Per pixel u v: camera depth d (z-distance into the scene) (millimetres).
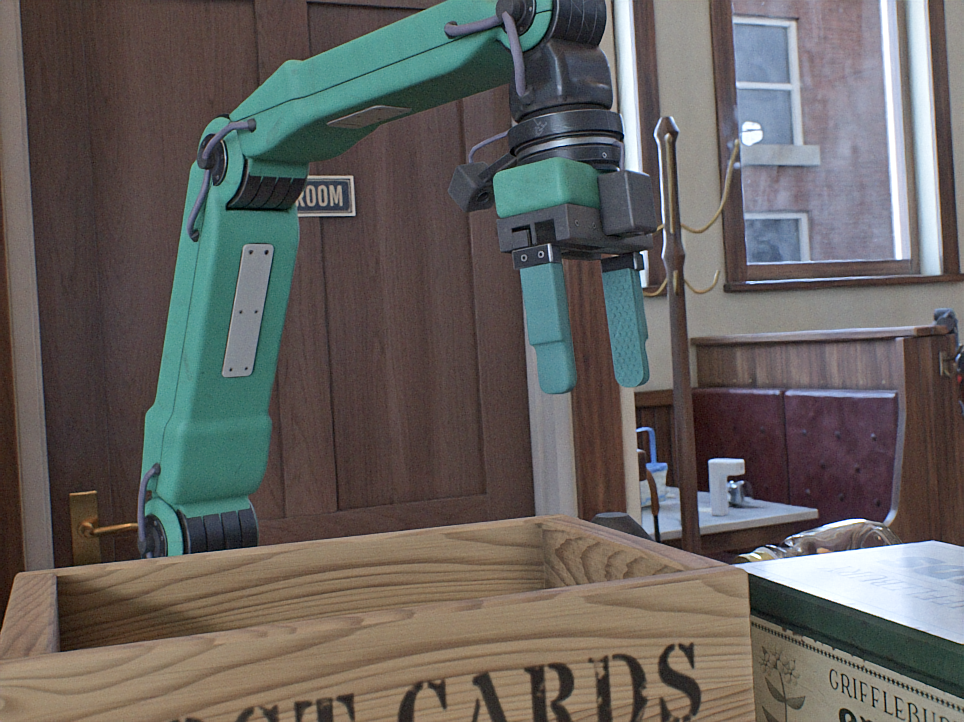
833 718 543
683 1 4612
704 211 4630
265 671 374
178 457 1011
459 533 561
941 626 485
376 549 548
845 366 3833
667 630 417
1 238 1798
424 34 772
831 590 561
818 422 3874
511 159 757
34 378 1831
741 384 4326
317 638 379
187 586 522
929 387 3558
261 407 1053
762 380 4216
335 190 2113
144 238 1993
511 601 400
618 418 2227
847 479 3767
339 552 543
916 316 5057
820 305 4851
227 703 370
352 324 2138
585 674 407
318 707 378
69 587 507
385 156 2170
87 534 1878
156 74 2007
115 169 1976
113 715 359
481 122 2234
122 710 360
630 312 757
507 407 2243
